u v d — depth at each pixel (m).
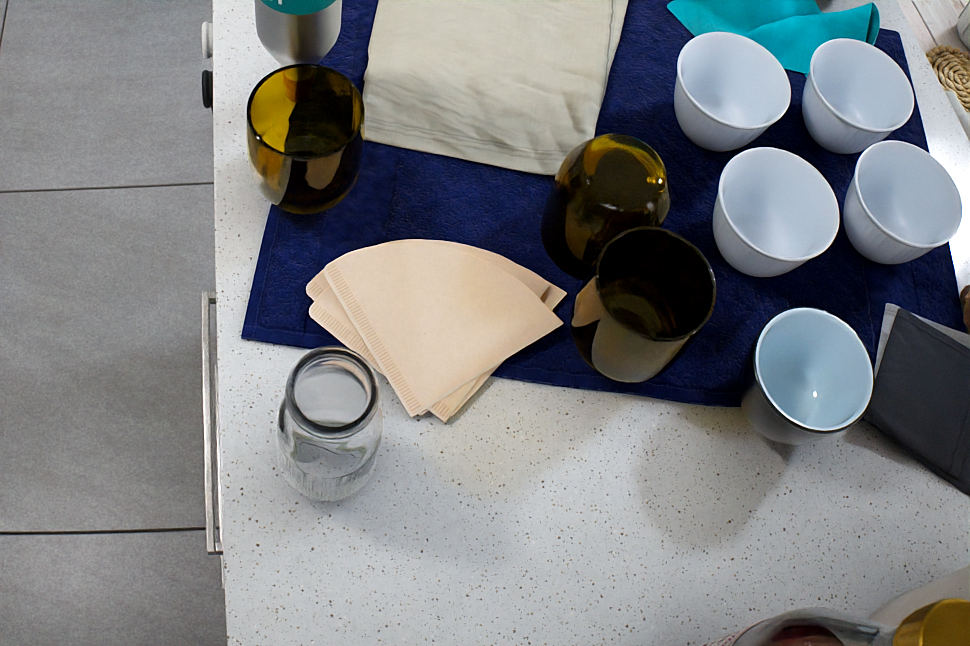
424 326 0.622
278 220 0.681
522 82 0.760
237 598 0.524
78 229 1.667
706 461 0.581
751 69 0.728
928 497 0.560
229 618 0.517
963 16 0.987
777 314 0.575
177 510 1.375
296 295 0.645
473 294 0.635
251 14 0.805
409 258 0.645
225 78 0.762
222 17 0.802
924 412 0.586
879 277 0.662
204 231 1.676
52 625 1.256
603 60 0.766
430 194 0.699
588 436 0.592
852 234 0.658
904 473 0.572
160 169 1.751
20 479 1.389
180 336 1.552
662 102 0.758
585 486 0.572
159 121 1.817
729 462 0.580
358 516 0.558
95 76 1.878
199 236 1.669
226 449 0.581
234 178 0.706
